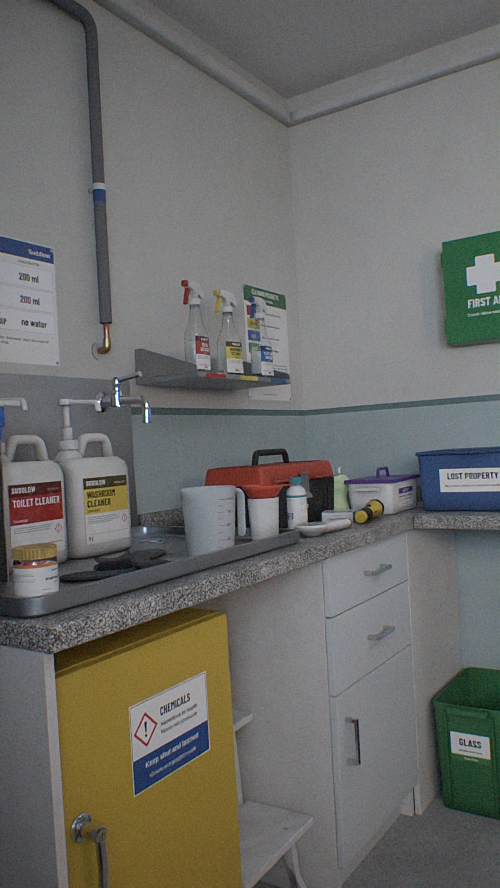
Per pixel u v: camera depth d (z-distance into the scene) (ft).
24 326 5.629
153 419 6.859
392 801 6.451
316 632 5.709
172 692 4.177
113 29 6.636
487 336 7.566
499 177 7.857
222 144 8.040
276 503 5.504
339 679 5.700
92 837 3.446
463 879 5.926
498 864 6.103
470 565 8.171
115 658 3.811
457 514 6.876
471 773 6.926
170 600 3.945
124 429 6.506
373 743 6.171
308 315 9.231
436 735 7.452
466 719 6.916
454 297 7.747
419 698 7.100
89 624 3.443
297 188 9.262
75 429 6.016
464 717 6.926
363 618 6.116
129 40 6.815
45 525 4.889
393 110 8.508
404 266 8.497
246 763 6.126
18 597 3.469
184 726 4.252
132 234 6.731
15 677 3.405
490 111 7.885
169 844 4.091
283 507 6.507
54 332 5.881
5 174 5.546
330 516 6.772
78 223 6.165
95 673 3.687
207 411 7.577
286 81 8.834
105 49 6.535
